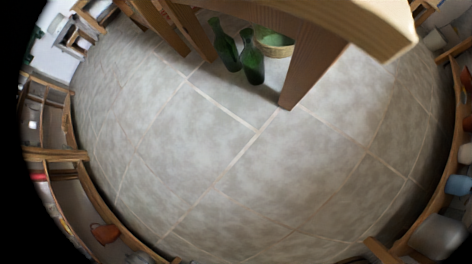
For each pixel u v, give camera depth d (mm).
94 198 268
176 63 605
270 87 565
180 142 512
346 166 482
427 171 431
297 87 292
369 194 439
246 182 475
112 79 606
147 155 492
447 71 627
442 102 543
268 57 601
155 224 383
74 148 349
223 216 431
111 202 378
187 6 277
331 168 483
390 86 568
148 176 465
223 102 552
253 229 413
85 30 489
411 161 463
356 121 527
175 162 489
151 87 576
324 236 388
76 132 497
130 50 660
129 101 560
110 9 647
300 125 527
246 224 421
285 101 444
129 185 440
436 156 448
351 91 560
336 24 76
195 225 408
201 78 580
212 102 553
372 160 482
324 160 492
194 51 619
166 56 620
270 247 379
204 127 528
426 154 462
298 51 178
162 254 289
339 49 129
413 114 528
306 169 485
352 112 537
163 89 571
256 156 500
